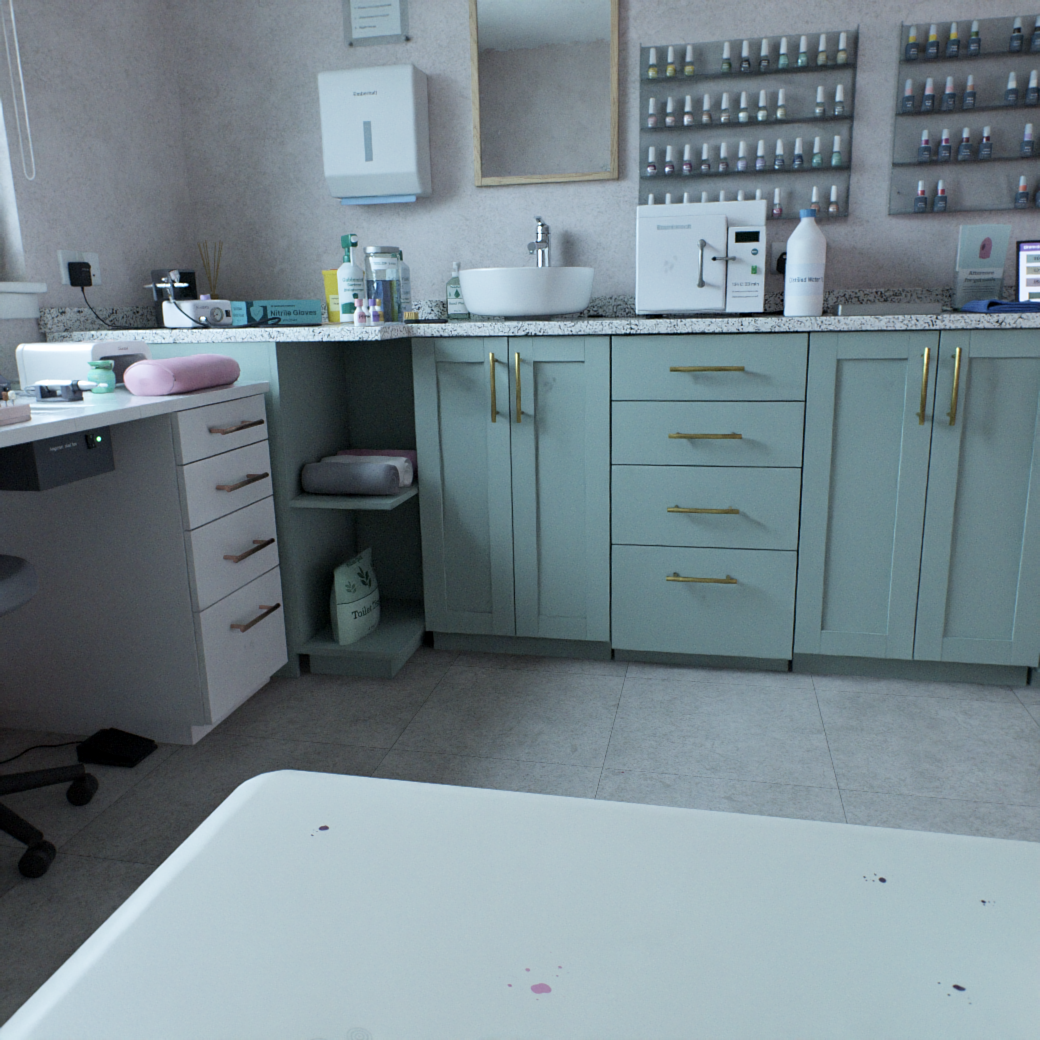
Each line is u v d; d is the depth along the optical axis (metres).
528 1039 0.305
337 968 0.340
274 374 2.094
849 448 2.050
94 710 1.968
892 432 2.022
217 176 2.775
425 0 2.525
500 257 2.646
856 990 0.323
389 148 2.514
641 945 0.348
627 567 2.221
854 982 0.327
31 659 1.973
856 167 2.389
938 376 1.967
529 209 2.596
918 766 1.784
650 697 2.121
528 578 2.284
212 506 1.887
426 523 2.310
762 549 2.147
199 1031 0.312
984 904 0.367
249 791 0.469
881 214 2.402
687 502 2.151
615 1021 0.312
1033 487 1.978
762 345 2.031
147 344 2.147
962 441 1.995
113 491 1.828
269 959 0.345
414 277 2.715
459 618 2.352
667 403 2.107
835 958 0.339
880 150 2.367
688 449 2.121
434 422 2.242
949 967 0.333
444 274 2.694
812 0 2.321
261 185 2.752
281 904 0.377
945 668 2.164
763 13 2.352
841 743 1.883
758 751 1.857
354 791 0.463
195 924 0.366
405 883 0.389
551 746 1.898
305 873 0.397
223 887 0.389
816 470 2.069
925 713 2.008
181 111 2.752
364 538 2.577
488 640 2.408
